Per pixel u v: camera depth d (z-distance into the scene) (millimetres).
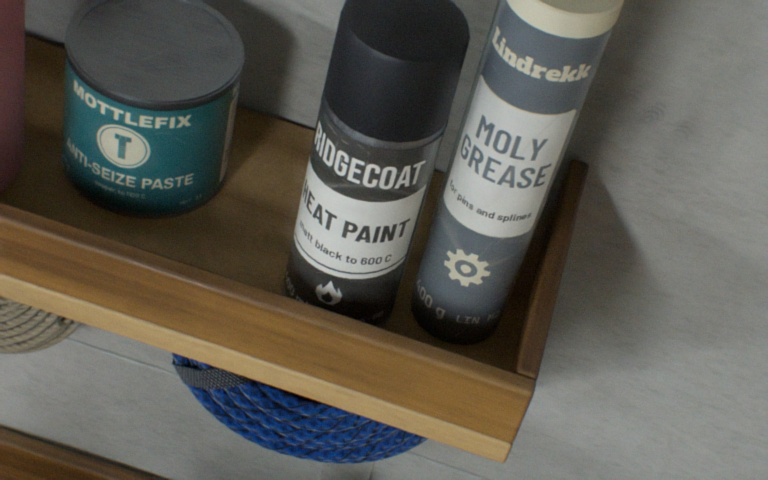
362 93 674
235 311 751
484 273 765
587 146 869
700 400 991
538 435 1061
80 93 782
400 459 1117
